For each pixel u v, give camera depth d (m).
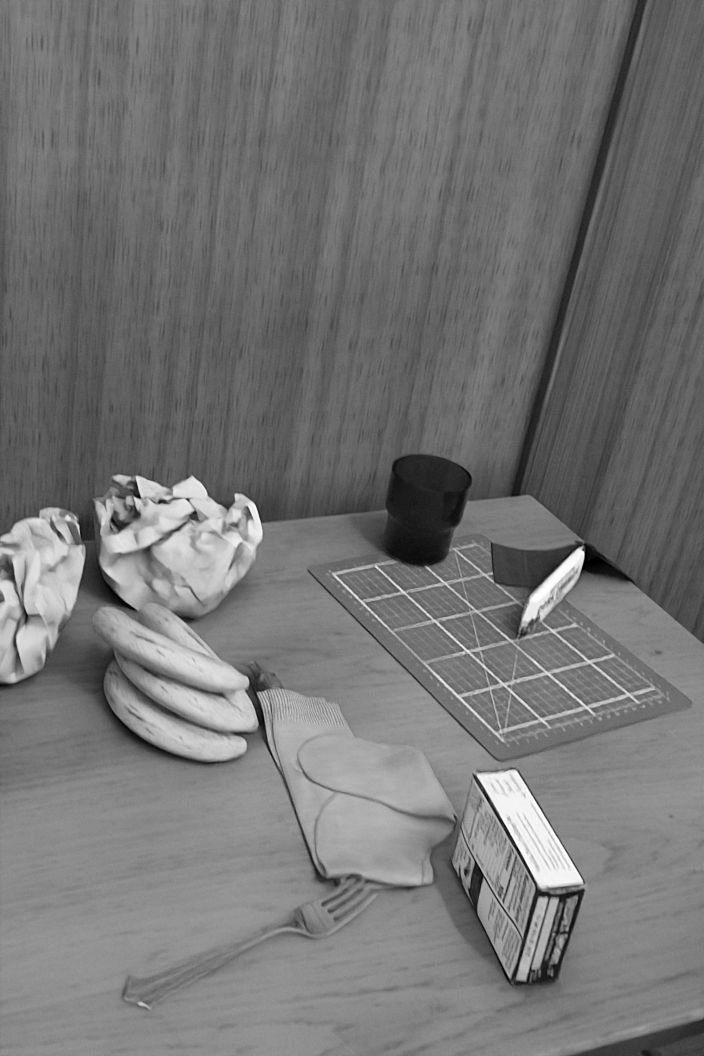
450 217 1.255
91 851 0.884
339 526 1.318
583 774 1.000
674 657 1.155
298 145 1.163
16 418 1.205
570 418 1.414
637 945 0.849
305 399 1.304
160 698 0.967
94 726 1.003
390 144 1.194
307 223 1.206
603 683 1.107
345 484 1.376
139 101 1.094
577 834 0.939
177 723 0.971
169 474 1.294
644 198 1.300
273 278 1.222
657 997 0.812
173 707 0.964
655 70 1.230
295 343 1.267
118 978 0.791
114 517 1.153
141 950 0.812
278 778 0.967
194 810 0.928
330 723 1.022
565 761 1.012
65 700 1.029
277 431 1.312
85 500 1.275
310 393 1.302
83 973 0.792
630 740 1.043
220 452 1.301
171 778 0.957
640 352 1.423
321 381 1.299
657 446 1.503
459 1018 0.785
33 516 1.264
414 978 0.810
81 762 0.965
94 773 0.955
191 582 1.117
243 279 1.212
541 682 1.100
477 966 0.822
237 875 0.875
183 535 1.113
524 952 0.796
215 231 1.178
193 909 0.845
